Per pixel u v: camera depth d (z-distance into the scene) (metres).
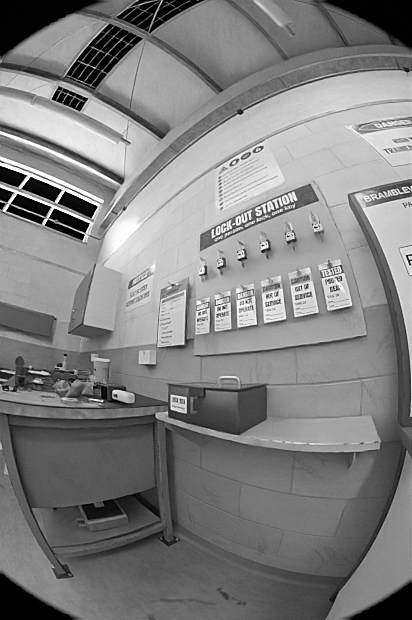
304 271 0.551
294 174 0.677
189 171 1.365
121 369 1.271
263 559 0.310
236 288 0.743
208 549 0.462
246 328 0.674
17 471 0.235
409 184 0.263
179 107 1.763
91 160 2.324
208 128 1.413
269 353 0.610
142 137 2.189
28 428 0.355
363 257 0.456
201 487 0.622
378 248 0.345
